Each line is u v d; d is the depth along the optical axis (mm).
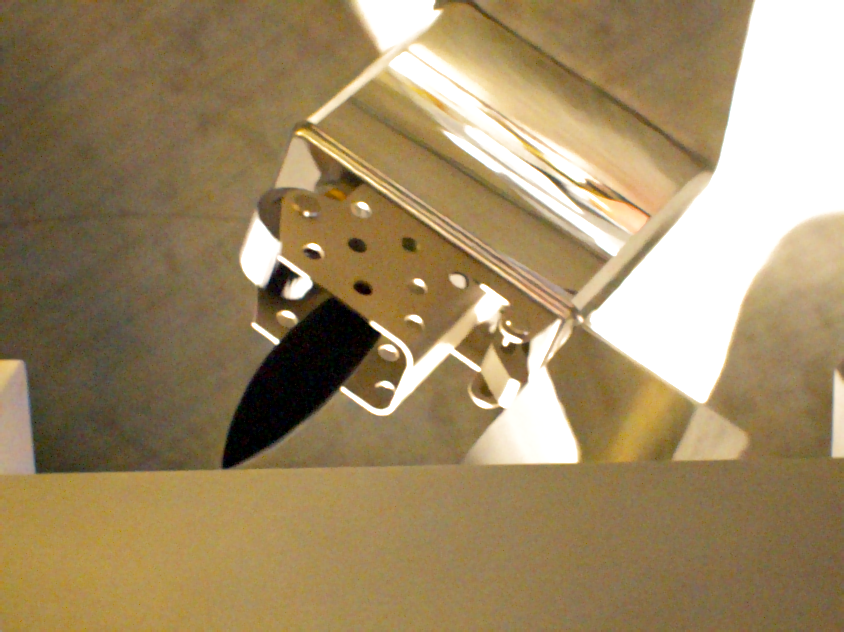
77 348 349
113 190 331
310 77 304
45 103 330
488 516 133
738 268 285
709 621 121
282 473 139
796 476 136
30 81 329
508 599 124
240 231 322
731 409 295
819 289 280
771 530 130
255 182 317
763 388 291
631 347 298
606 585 125
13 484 138
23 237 344
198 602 125
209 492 137
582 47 282
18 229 344
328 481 137
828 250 277
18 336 354
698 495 134
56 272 344
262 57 307
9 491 137
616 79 281
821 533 130
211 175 320
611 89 282
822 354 284
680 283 290
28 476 139
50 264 344
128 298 339
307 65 303
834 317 281
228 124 315
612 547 129
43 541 131
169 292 334
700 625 121
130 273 336
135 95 321
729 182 280
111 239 335
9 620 123
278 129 311
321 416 331
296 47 303
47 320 350
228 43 308
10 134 336
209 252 327
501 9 285
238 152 316
